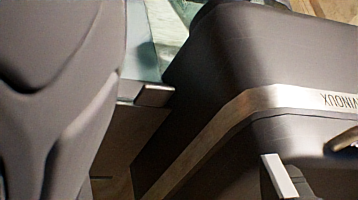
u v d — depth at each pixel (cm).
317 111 34.7
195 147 38.2
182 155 39.8
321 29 41.4
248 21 37.6
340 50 40.7
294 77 35.8
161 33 57.0
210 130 36.5
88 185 20.0
